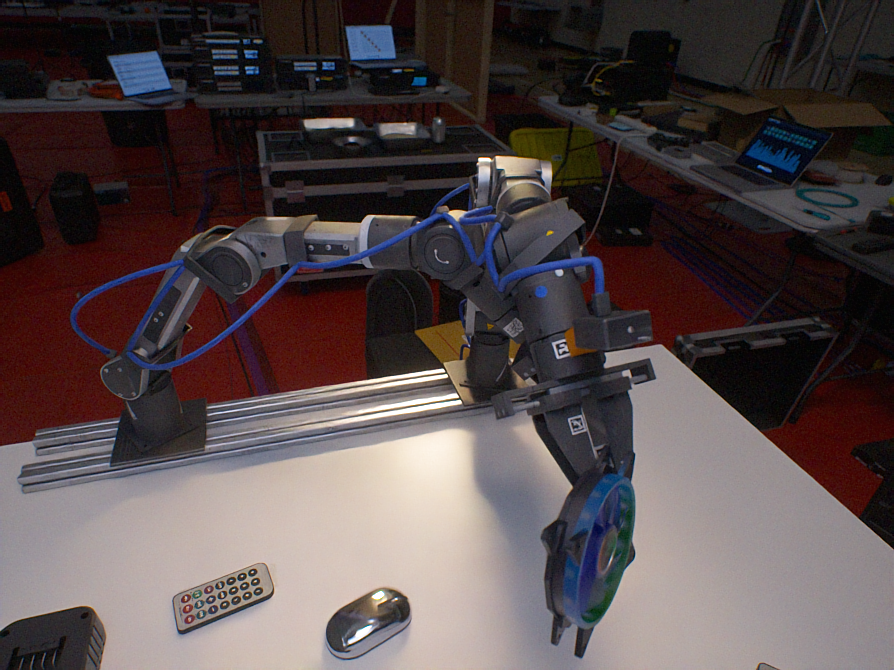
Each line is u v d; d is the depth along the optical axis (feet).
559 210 1.645
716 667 2.197
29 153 16.577
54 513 2.697
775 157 8.514
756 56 25.804
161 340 2.561
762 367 7.131
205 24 21.541
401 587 2.427
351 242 2.076
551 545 1.385
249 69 12.344
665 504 2.847
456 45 23.340
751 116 9.431
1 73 10.955
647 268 11.564
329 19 32.359
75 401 7.656
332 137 9.588
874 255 6.332
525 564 2.538
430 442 3.160
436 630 2.277
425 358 6.875
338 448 3.100
